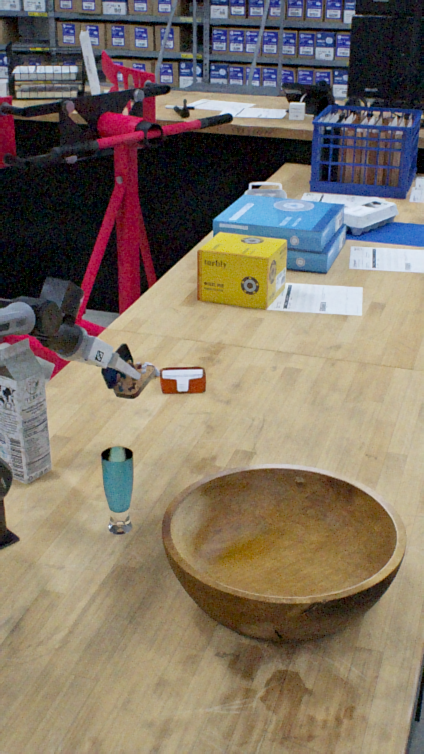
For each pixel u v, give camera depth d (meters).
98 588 1.545
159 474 1.859
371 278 2.865
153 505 1.762
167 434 2.002
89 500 1.775
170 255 4.536
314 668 1.384
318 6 6.303
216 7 6.503
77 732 1.273
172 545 1.465
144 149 4.365
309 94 4.352
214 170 4.303
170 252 4.530
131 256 3.502
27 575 1.574
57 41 7.240
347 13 6.254
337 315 2.600
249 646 1.425
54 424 2.038
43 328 1.633
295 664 1.391
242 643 1.431
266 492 1.682
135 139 3.216
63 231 4.658
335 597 1.356
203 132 4.198
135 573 1.580
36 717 1.297
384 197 3.676
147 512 1.741
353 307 2.652
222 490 1.656
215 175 4.311
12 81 4.567
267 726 1.285
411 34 4.076
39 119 4.408
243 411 2.096
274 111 4.387
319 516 1.660
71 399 2.142
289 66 6.576
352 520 1.627
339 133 3.674
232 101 4.637
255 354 2.367
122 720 1.293
